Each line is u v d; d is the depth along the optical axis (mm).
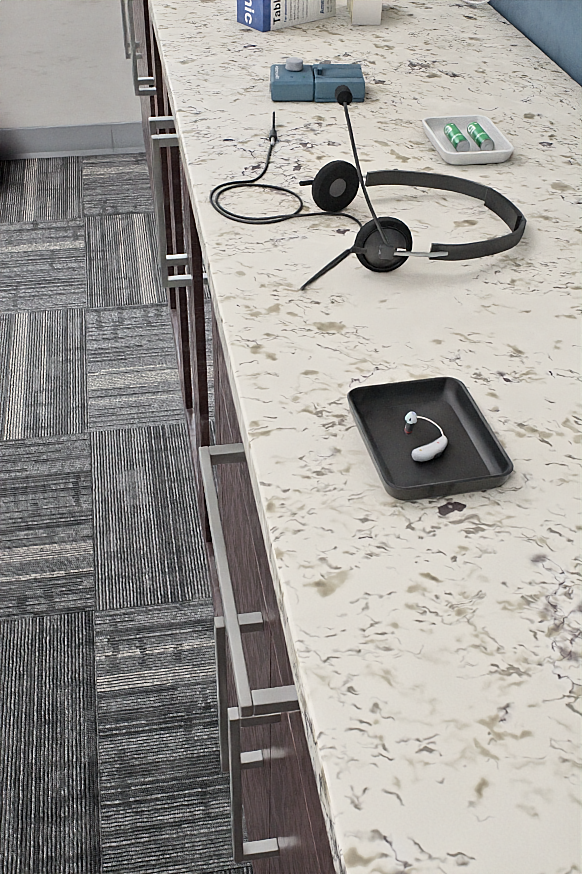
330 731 502
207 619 1731
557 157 1057
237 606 1115
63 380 2273
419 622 558
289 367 749
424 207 960
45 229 2839
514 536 612
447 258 853
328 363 754
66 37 3018
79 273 2649
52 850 1399
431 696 519
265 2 1348
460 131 1065
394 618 560
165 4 1469
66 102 3137
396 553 600
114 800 1461
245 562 964
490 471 654
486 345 776
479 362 758
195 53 1300
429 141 1085
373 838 457
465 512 628
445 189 978
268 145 1070
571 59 1261
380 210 954
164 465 2048
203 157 1044
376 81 1228
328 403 715
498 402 719
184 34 1361
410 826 462
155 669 1647
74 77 3094
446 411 704
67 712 1579
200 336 1411
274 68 1189
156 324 2460
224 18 1420
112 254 2731
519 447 679
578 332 792
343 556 597
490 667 534
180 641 1693
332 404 714
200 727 1561
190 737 1546
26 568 1819
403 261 854
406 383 709
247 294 830
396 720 508
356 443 680
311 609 564
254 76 1236
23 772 1494
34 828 1424
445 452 669
